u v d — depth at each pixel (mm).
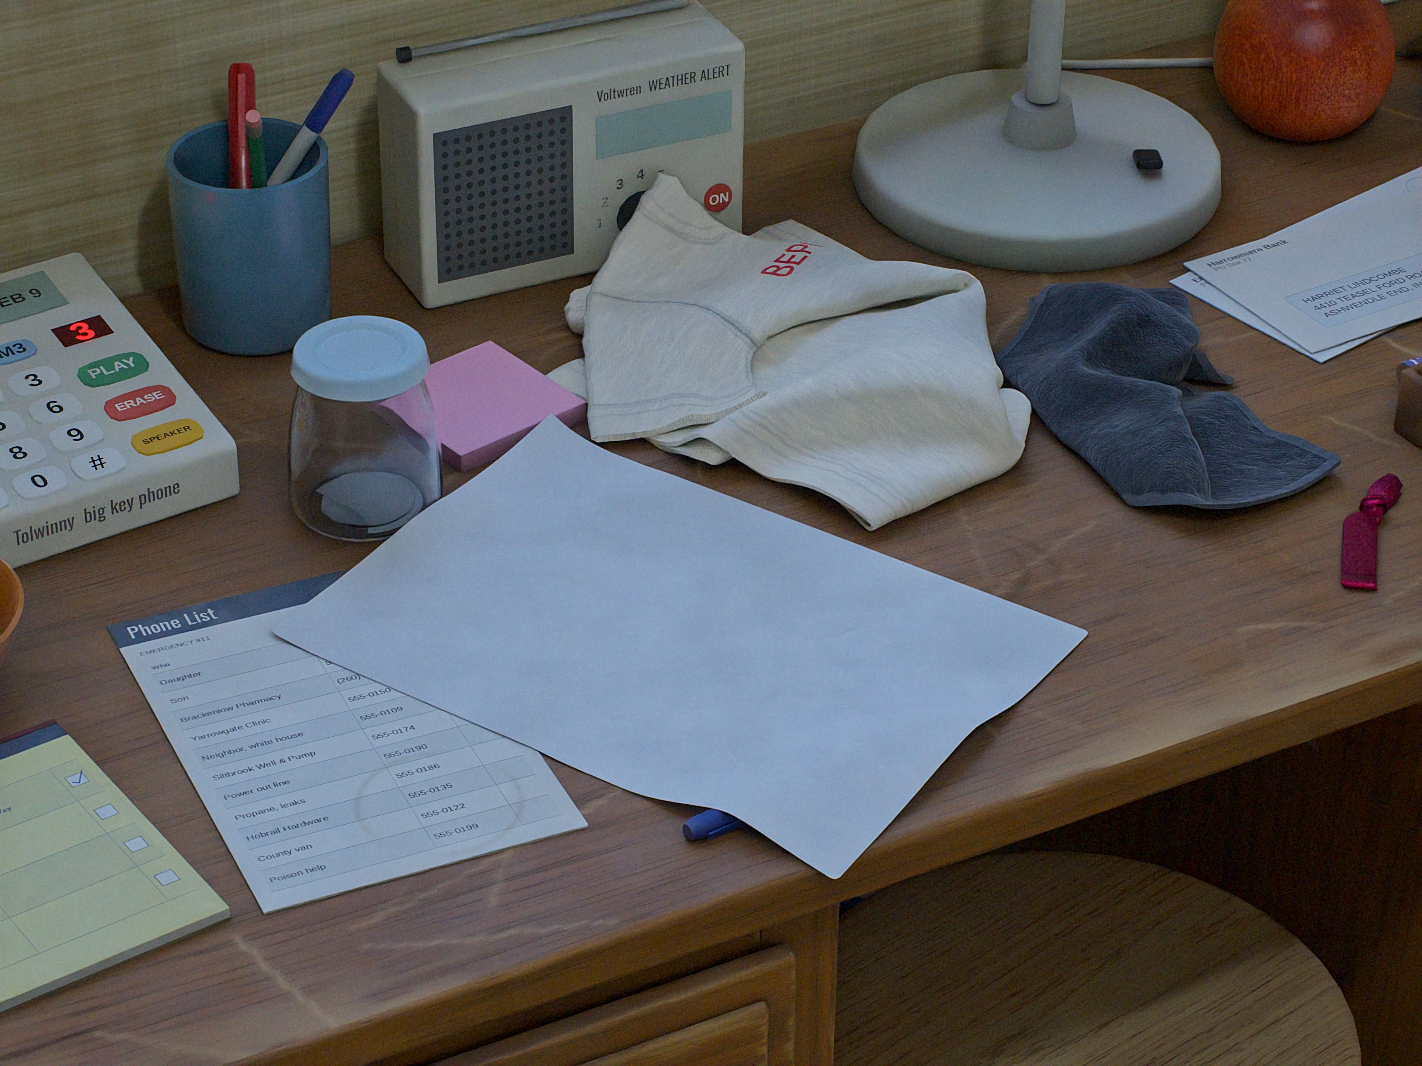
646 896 1454
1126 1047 1819
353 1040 1391
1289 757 1988
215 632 1601
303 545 1661
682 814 1498
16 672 1576
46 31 1767
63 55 1779
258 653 1588
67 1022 1386
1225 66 1985
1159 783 1547
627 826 1491
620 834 1487
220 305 1781
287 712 1552
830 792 1500
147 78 1808
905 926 1893
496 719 1548
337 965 1416
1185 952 1879
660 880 1462
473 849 1476
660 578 1640
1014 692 1569
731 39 1843
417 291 1841
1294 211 1938
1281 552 1665
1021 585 1640
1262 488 1702
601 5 1919
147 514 1669
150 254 1860
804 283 1792
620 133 1833
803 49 1999
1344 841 1960
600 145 1831
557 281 1866
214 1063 1368
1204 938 1888
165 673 1575
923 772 1512
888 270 1799
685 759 1528
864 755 1517
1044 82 1918
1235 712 1561
